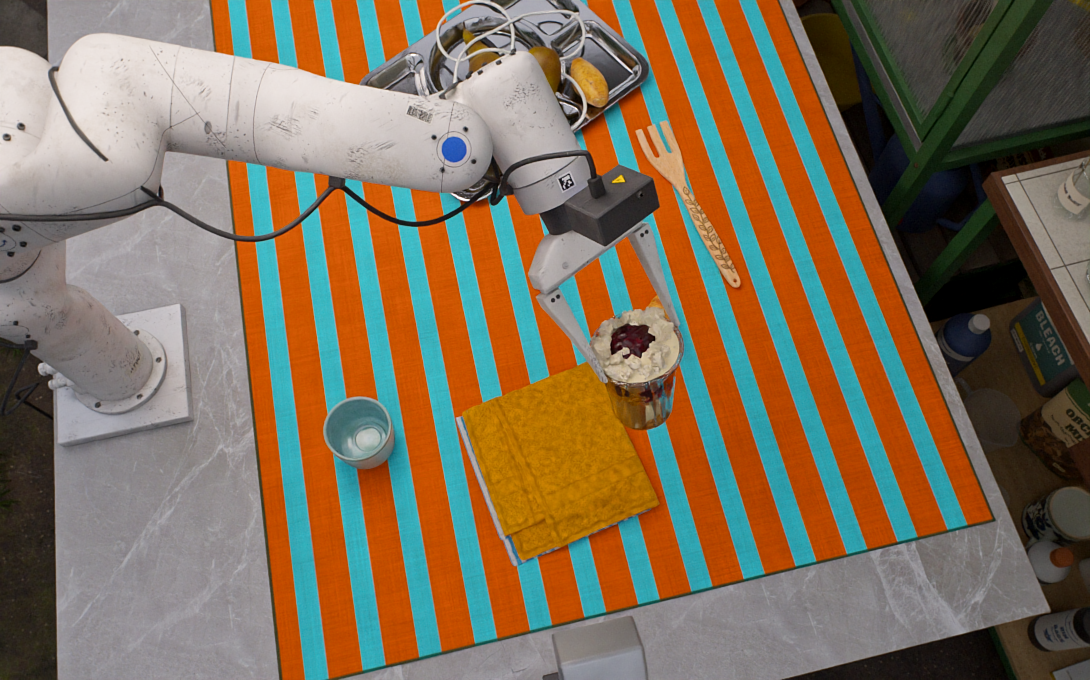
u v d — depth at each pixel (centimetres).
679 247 134.9
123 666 111.4
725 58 148.7
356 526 118.2
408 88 145.5
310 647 112.4
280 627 113.2
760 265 133.9
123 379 118.1
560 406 122.0
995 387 193.0
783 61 148.6
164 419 121.9
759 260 134.2
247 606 114.3
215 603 114.4
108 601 114.4
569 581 115.8
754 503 120.0
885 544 118.1
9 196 67.8
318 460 121.6
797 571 116.8
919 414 125.1
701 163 140.7
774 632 113.8
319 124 71.0
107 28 149.8
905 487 121.1
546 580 115.8
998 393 192.5
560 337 129.0
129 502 119.3
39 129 73.7
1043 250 133.7
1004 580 116.7
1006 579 116.7
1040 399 192.0
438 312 130.3
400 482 120.6
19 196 67.7
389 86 145.6
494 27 149.7
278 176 138.9
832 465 122.2
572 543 117.7
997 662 191.4
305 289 131.5
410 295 131.3
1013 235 137.2
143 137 68.4
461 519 118.7
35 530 199.9
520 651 112.6
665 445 123.0
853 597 115.6
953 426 124.5
